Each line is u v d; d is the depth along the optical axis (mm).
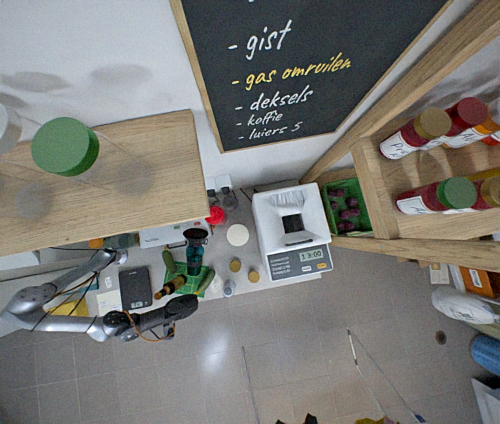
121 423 1566
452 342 1652
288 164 675
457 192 301
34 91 214
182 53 207
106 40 179
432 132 314
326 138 513
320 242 565
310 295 1706
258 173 714
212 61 214
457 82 362
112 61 200
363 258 1748
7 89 204
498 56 307
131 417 1572
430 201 330
